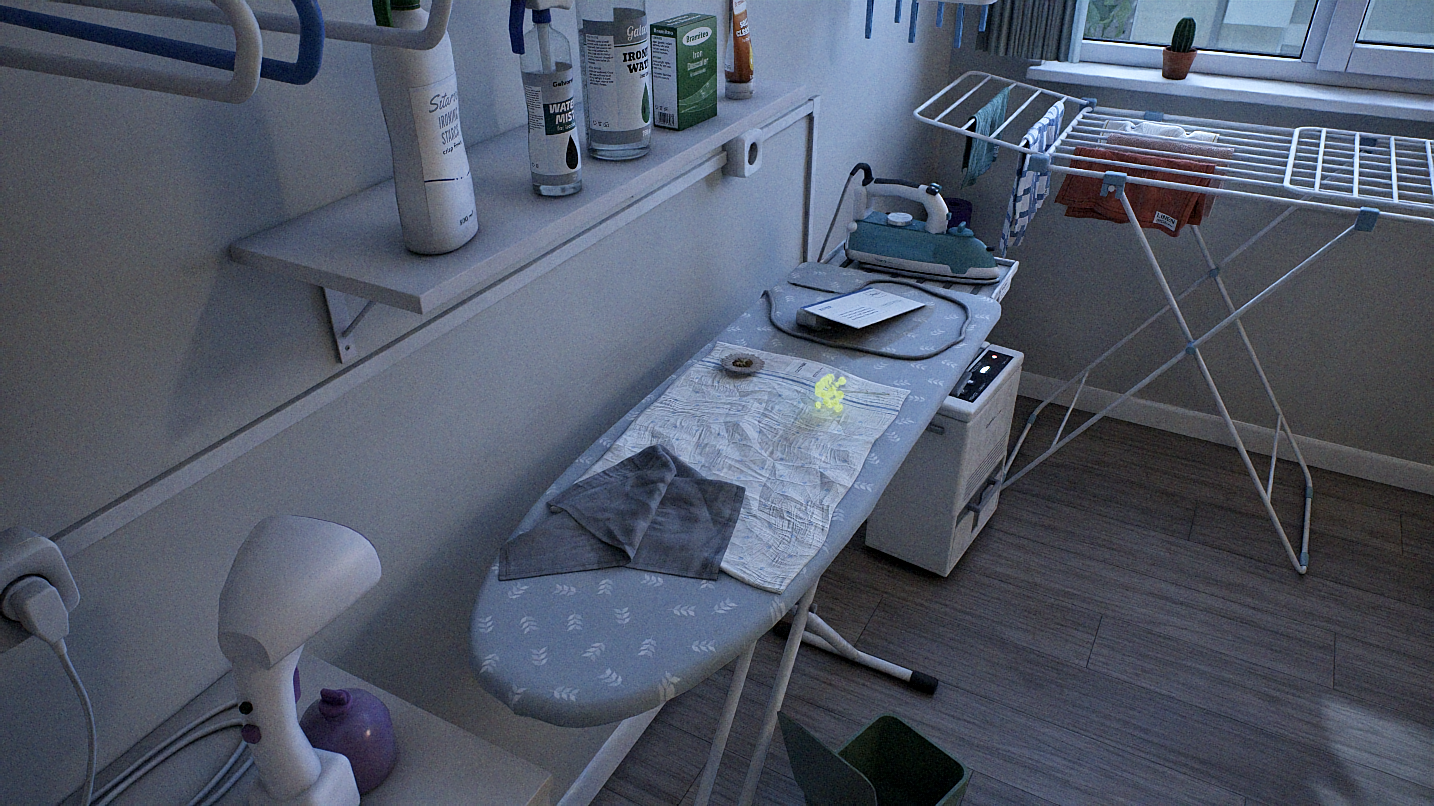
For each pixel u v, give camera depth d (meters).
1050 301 3.034
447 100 0.869
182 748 0.983
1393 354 2.652
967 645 2.285
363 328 1.118
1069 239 2.917
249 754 0.976
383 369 1.144
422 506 1.286
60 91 0.780
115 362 0.873
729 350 1.576
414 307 0.851
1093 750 2.037
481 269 0.903
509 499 1.455
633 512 1.206
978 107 2.865
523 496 1.485
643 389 1.730
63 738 0.922
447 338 1.246
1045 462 2.898
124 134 0.831
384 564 1.249
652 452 1.301
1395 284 2.573
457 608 1.410
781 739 2.062
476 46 1.163
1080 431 2.532
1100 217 2.402
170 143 0.867
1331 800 1.939
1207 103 2.583
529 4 0.952
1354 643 2.289
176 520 0.968
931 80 2.737
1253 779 1.979
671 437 1.364
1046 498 2.752
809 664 2.237
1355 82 2.494
